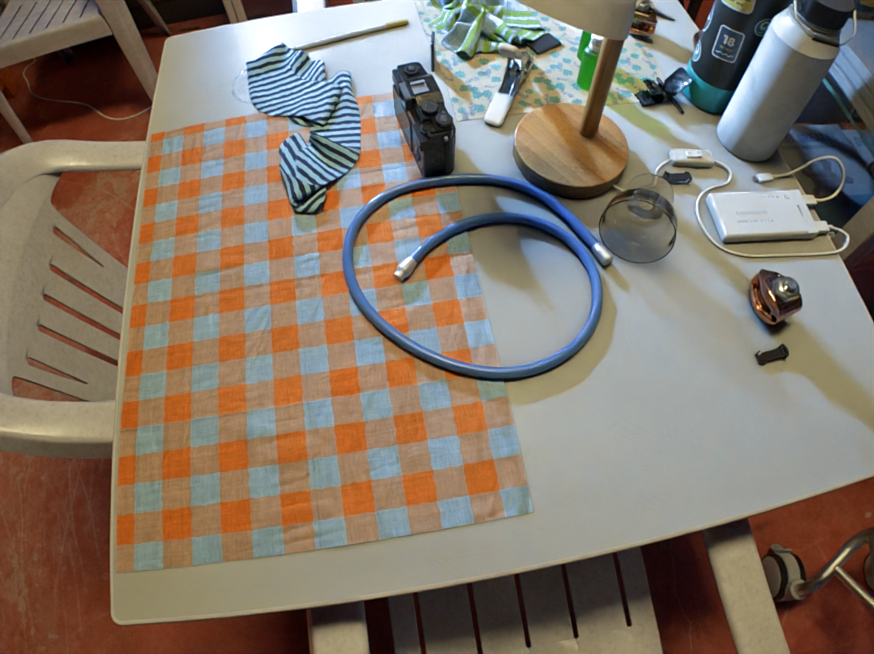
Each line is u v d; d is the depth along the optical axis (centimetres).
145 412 56.0
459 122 73.8
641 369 57.4
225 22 200.9
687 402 55.6
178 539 50.3
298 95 76.3
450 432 54.7
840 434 53.4
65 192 163.9
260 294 62.2
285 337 59.7
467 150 71.5
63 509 119.6
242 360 58.6
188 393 57.0
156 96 78.5
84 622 108.1
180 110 76.8
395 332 58.4
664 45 81.7
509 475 52.7
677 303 60.8
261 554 49.7
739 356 57.8
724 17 62.5
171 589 48.2
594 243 62.9
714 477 52.0
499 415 55.4
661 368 57.4
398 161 70.6
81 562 114.2
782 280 55.2
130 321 61.1
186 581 48.6
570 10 38.9
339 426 55.2
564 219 65.6
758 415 54.7
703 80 71.2
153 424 55.5
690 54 80.7
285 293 62.2
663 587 110.7
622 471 52.7
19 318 69.6
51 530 117.3
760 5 58.0
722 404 55.4
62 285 79.4
